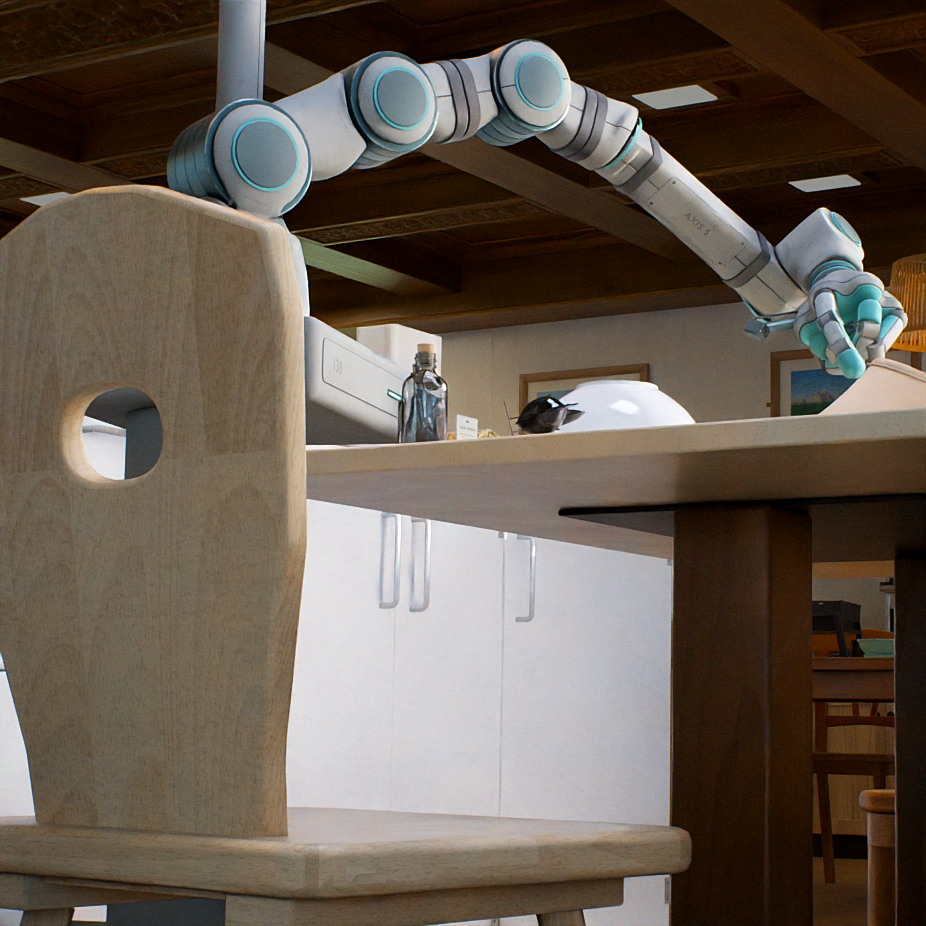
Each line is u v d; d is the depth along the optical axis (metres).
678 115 8.037
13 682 1.403
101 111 8.065
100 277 1.325
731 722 1.786
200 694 1.293
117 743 1.343
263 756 1.266
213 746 1.289
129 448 2.034
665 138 8.204
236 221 1.250
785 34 6.482
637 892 4.333
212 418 1.272
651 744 4.419
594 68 6.883
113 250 1.316
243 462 1.258
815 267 2.391
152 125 7.953
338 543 3.510
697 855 1.789
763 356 9.819
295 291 1.246
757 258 2.426
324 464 1.699
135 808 1.336
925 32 6.435
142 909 1.942
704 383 9.974
